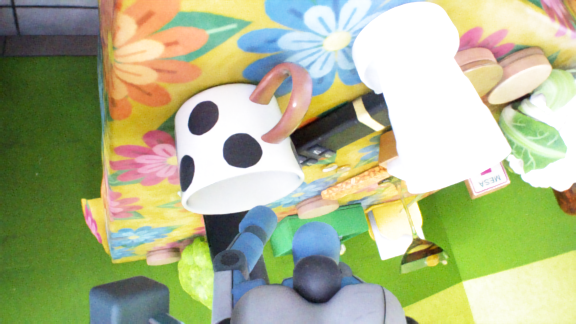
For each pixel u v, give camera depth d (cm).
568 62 36.0
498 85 32.2
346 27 22.6
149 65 21.1
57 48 99.8
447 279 128.5
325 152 36.2
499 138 19.0
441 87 20.3
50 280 76.0
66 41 102.1
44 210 81.8
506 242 114.6
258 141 23.4
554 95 33.9
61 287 76.5
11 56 92.4
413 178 20.9
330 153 36.6
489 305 120.4
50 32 99.7
